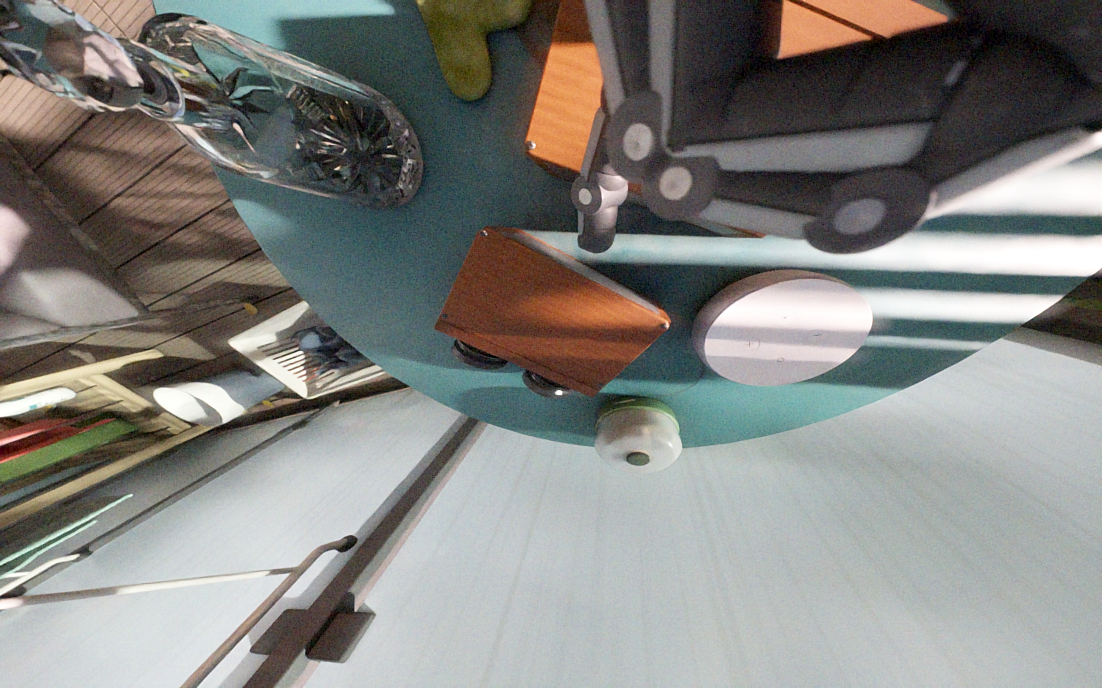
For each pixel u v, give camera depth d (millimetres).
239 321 1123
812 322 185
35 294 639
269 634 325
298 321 1022
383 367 304
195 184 834
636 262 213
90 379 1108
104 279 718
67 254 660
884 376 247
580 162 133
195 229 916
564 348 194
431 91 169
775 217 58
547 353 198
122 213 910
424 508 460
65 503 1142
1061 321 380
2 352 1400
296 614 338
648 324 177
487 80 159
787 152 50
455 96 169
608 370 201
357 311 266
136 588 266
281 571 354
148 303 1118
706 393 279
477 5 143
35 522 547
